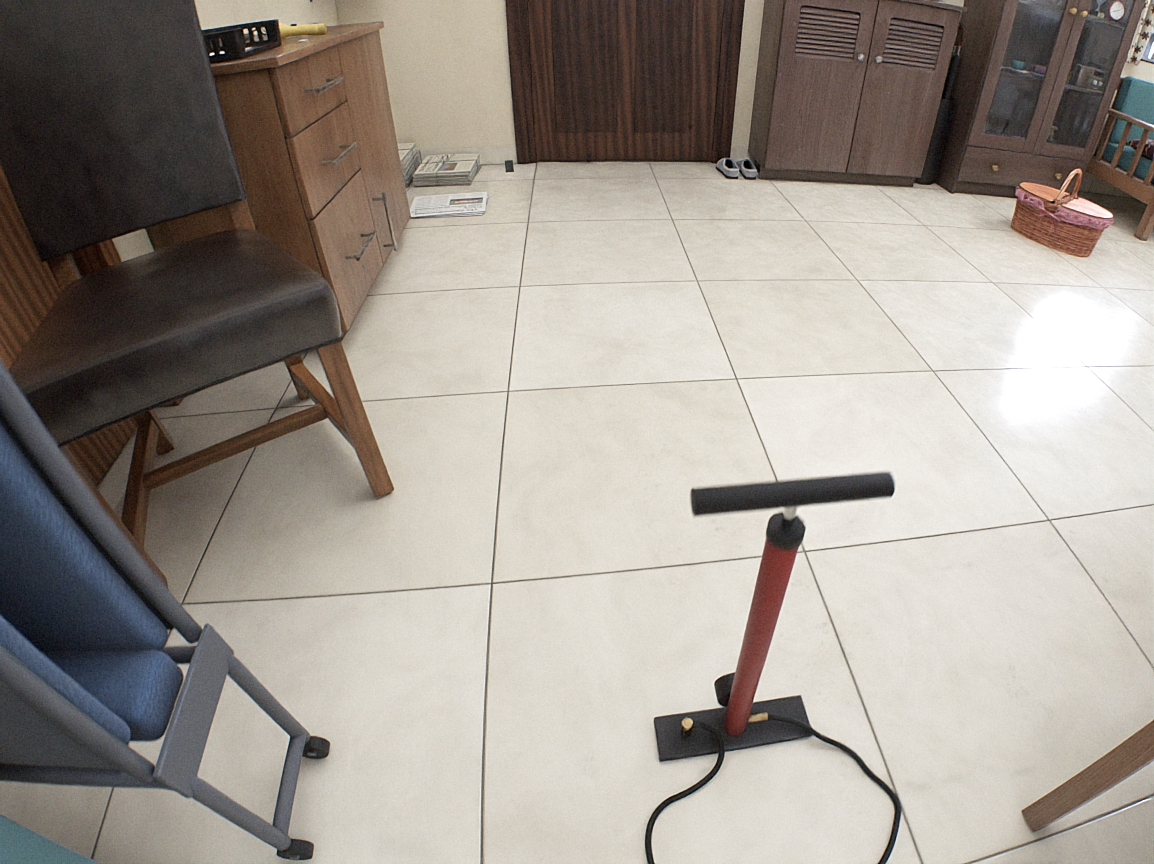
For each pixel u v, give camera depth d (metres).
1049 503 1.330
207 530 1.083
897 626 1.058
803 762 0.864
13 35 0.650
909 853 0.768
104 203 0.861
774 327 1.834
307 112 1.245
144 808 0.689
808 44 2.547
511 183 2.731
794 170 3.010
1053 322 2.053
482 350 1.629
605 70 2.758
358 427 1.067
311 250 1.360
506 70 2.670
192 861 0.653
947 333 1.904
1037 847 0.772
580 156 3.030
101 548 0.468
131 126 0.841
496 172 2.858
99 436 1.138
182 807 0.703
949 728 0.915
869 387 1.627
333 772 0.784
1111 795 0.829
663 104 2.923
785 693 0.949
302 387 1.304
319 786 0.765
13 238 0.868
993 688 0.971
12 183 0.744
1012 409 1.606
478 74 2.654
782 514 0.584
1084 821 0.799
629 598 1.065
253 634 0.931
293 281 0.871
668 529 1.194
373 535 1.120
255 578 1.015
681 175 2.964
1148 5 2.767
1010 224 2.870
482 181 2.741
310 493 1.186
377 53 1.720
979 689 0.969
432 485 1.233
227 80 1.059
